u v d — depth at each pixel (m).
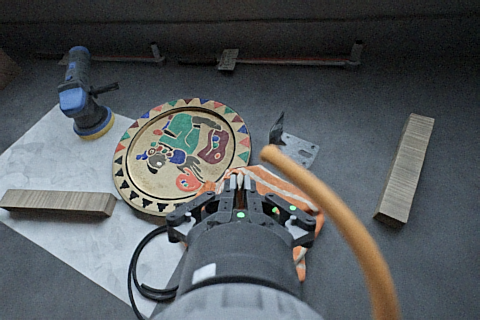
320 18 0.626
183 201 0.462
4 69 0.783
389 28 0.587
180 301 0.102
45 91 0.755
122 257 0.443
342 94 0.589
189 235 0.188
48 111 0.699
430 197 0.431
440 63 0.602
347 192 0.455
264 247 0.140
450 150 0.474
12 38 0.879
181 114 0.599
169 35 0.730
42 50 0.896
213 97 0.641
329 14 0.614
